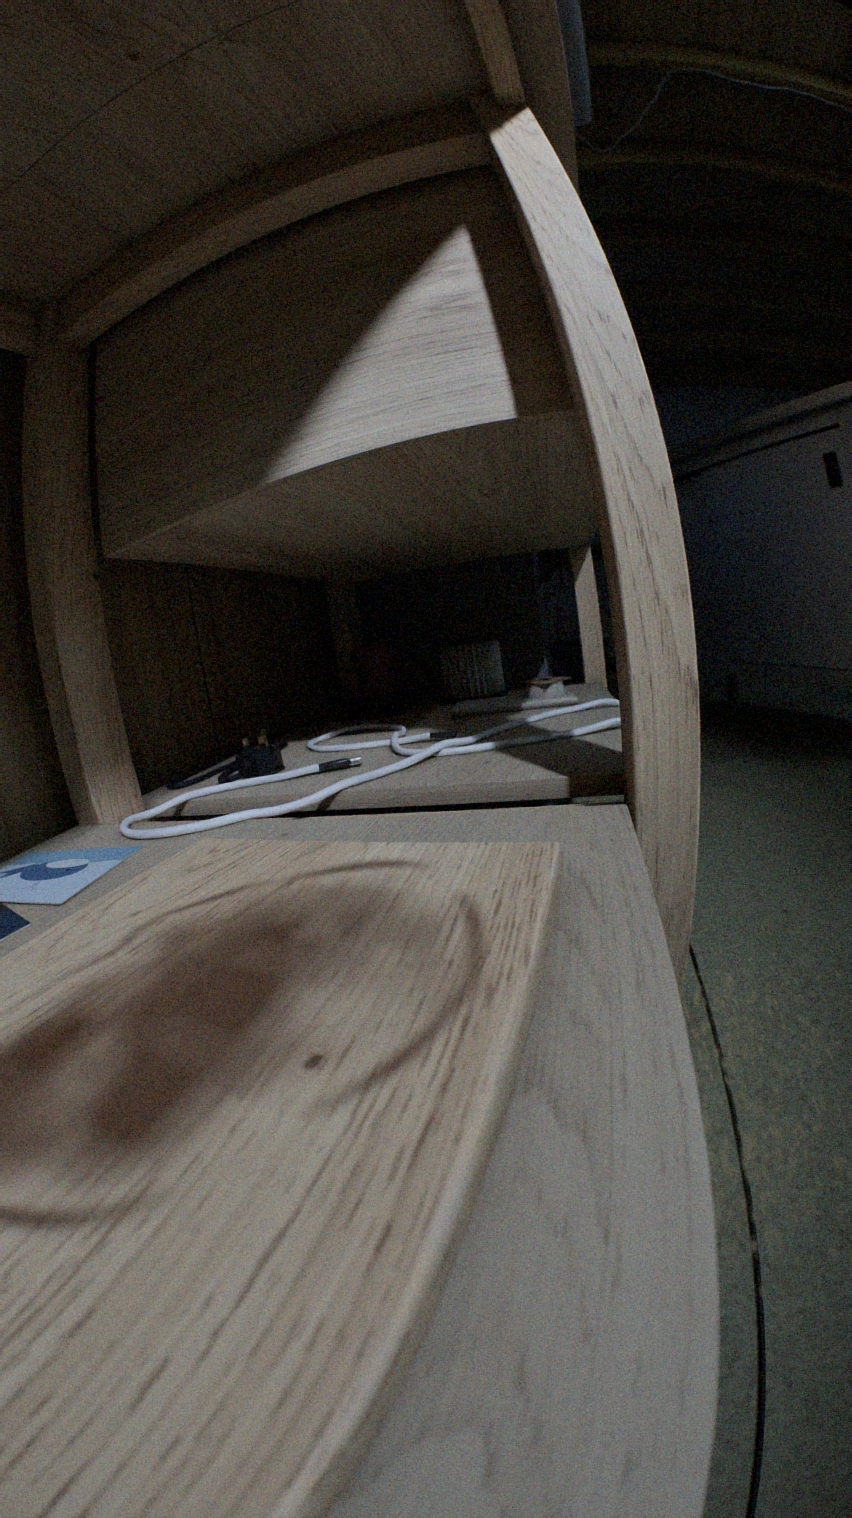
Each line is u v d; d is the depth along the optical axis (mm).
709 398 2902
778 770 908
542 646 1101
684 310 1973
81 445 399
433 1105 93
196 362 352
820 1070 260
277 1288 53
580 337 219
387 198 250
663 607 261
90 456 497
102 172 149
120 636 585
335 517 522
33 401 339
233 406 359
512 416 306
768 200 792
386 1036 117
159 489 404
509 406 304
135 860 334
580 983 151
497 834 289
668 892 310
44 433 349
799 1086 255
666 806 294
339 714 1048
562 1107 105
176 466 392
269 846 268
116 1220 62
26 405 342
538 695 751
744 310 1804
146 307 341
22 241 186
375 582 1167
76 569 422
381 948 158
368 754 581
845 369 2100
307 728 914
